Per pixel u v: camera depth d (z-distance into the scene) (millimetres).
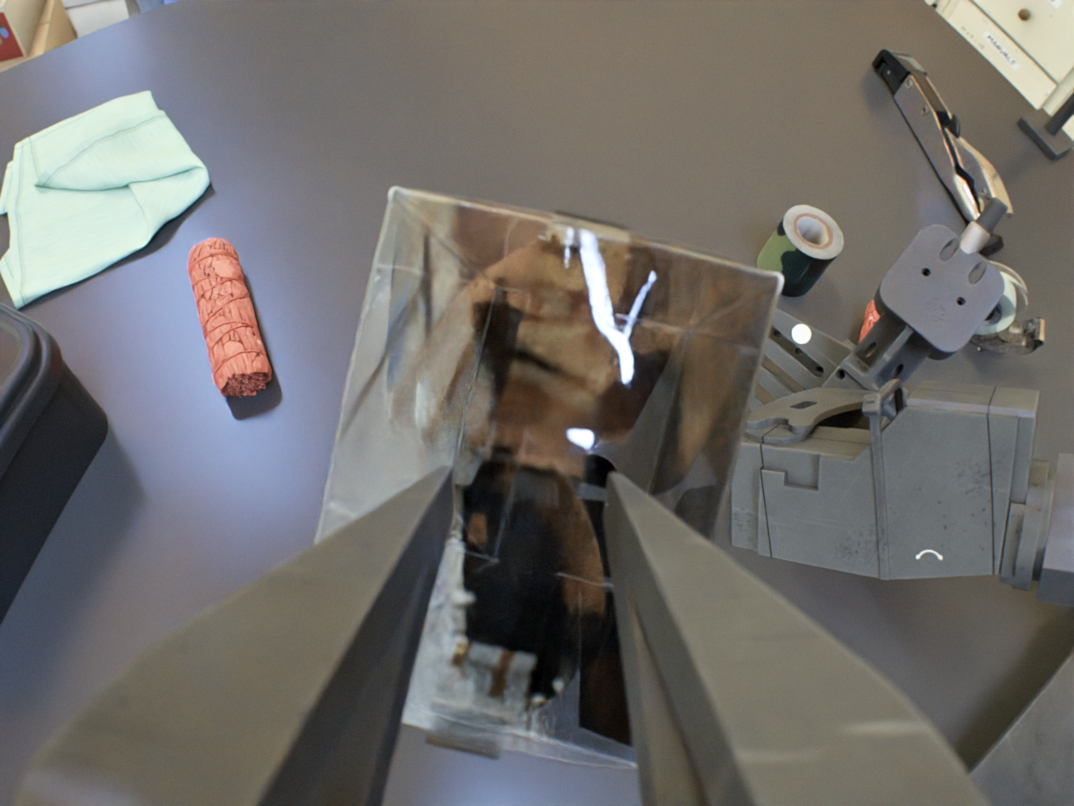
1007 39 1505
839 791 51
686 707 71
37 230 463
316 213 508
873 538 244
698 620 75
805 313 528
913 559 236
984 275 286
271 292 477
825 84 653
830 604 437
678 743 86
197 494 415
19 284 448
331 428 444
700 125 598
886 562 242
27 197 473
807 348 365
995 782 363
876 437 235
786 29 684
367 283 489
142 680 59
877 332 317
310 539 414
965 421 215
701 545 91
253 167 519
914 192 607
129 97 528
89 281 463
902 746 55
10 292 448
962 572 225
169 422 430
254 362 422
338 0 613
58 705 351
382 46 591
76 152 472
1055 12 1359
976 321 286
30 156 497
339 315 476
